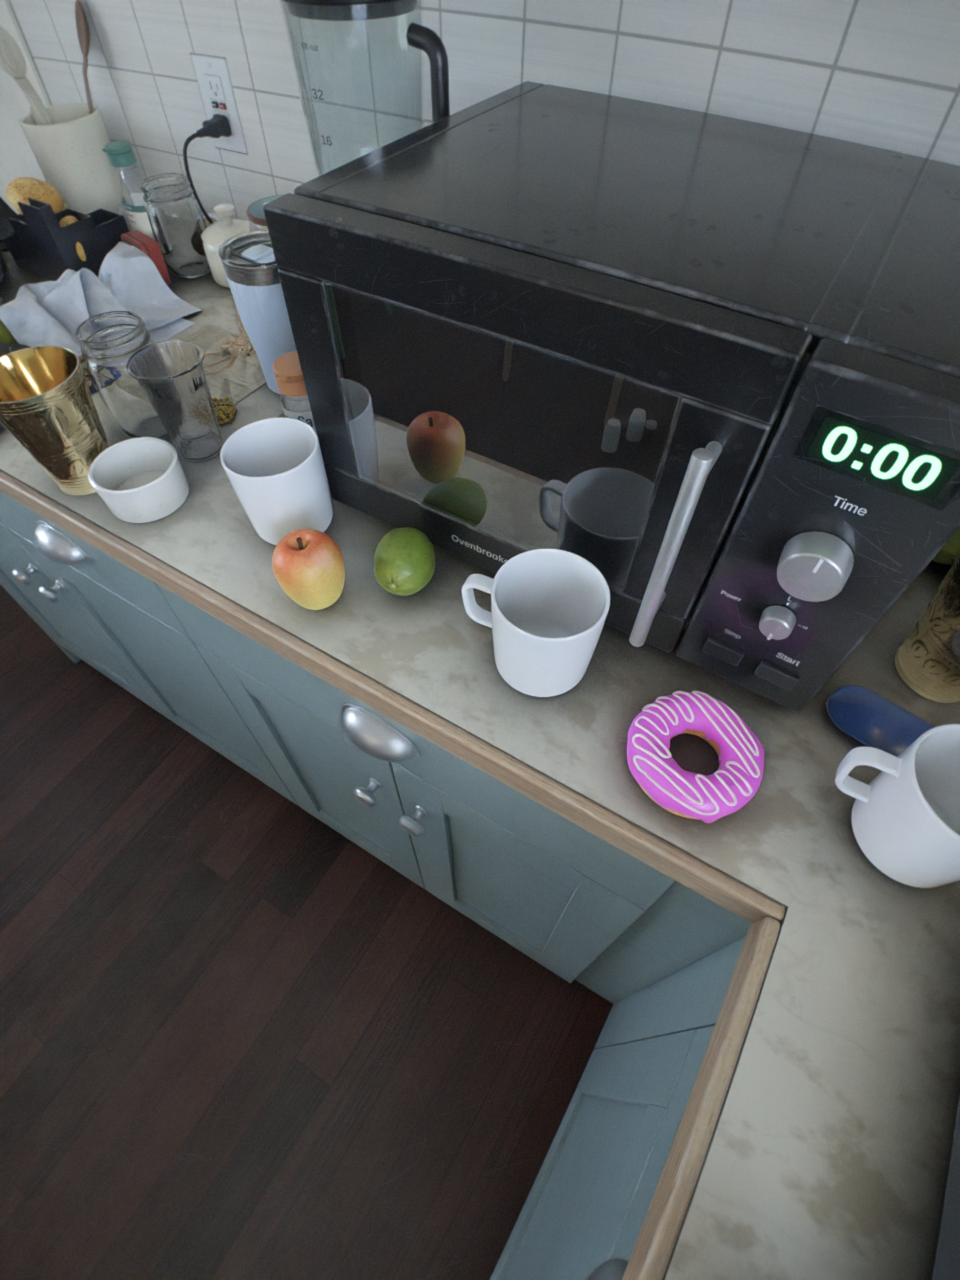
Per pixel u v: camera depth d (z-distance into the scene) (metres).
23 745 1.487
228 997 1.183
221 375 0.804
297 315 0.483
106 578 0.820
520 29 0.642
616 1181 0.582
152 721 1.529
